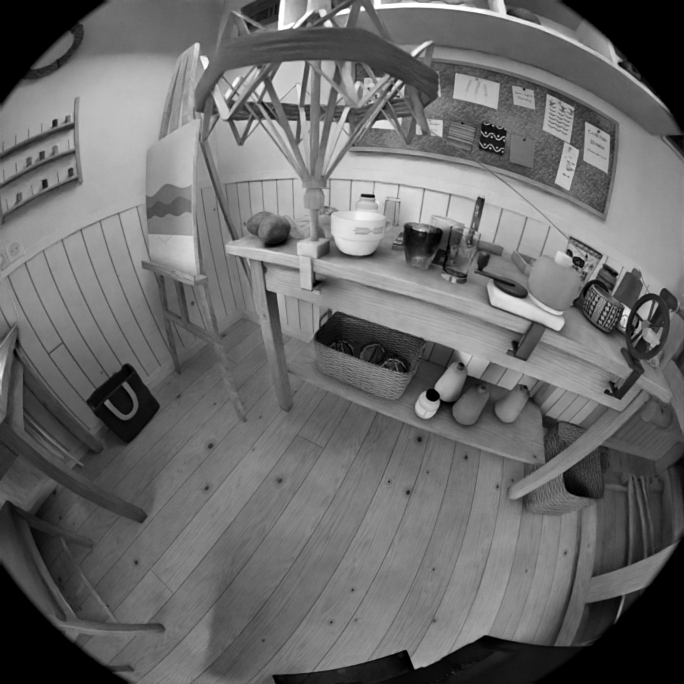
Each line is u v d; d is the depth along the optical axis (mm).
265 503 715
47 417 490
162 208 623
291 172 869
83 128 306
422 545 585
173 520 590
